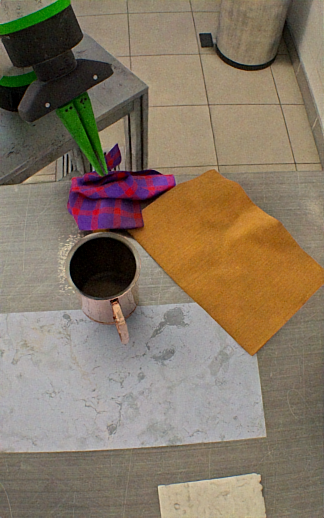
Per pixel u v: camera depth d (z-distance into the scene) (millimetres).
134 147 1182
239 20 1892
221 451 679
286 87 2099
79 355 726
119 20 2239
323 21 1741
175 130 1987
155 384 713
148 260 788
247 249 791
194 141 1969
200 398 707
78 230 805
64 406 697
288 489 659
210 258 786
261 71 2130
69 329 741
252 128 2003
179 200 812
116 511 644
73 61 646
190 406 702
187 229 804
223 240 800
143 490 656
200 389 712
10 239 796
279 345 740
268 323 738
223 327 746
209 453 678
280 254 795
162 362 725
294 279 774
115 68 1041
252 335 736
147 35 2200
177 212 810
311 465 672
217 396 708
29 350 727
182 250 785
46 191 831
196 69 2121
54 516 638
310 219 823
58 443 677
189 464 672
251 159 1943
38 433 681
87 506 645
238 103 2052
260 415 698
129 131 1155
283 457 677
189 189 818
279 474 667
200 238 800
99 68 676
